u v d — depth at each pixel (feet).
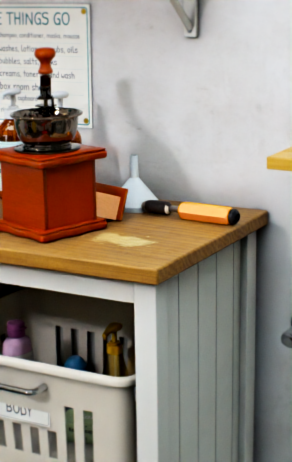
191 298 5.576
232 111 6.088
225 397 6.064
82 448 5.610
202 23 6.058
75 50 6.454
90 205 5.721
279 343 6.254
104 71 6.406
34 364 5.578
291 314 6.181
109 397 5.439
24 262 5.404
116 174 6.514
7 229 5.707
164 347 5.289
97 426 5.524
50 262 5.332
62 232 5.582
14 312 6.716
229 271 5.936
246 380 6.192
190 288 5.555
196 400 5.750
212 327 5.824
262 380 6.353
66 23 6.444
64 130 5.545
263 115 6.008
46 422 5.665
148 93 6.304
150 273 5.086
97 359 6.658
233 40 5.995
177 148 6.294
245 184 6.146
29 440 5.763
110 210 5.884
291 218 6.060
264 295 6.235
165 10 6.144
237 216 5.798
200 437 5.841
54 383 5.576
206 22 6.045
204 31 6.063
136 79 6.321
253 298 6.150
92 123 6.508
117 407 5.439
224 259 5.866
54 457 5.728
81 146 5.732
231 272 5.959
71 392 5.541
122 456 5.524
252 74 5.987
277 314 6.222
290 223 6.069
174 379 5.506
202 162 6.240
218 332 5.895
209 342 5.812
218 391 5.976
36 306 6.801
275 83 5.936
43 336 6.815
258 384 6.371
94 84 6.455
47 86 5.594
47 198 5.524
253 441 6.466
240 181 6.156
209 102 6.141
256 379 6.370
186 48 6.135
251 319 6.156
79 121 6.543
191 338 5.623
